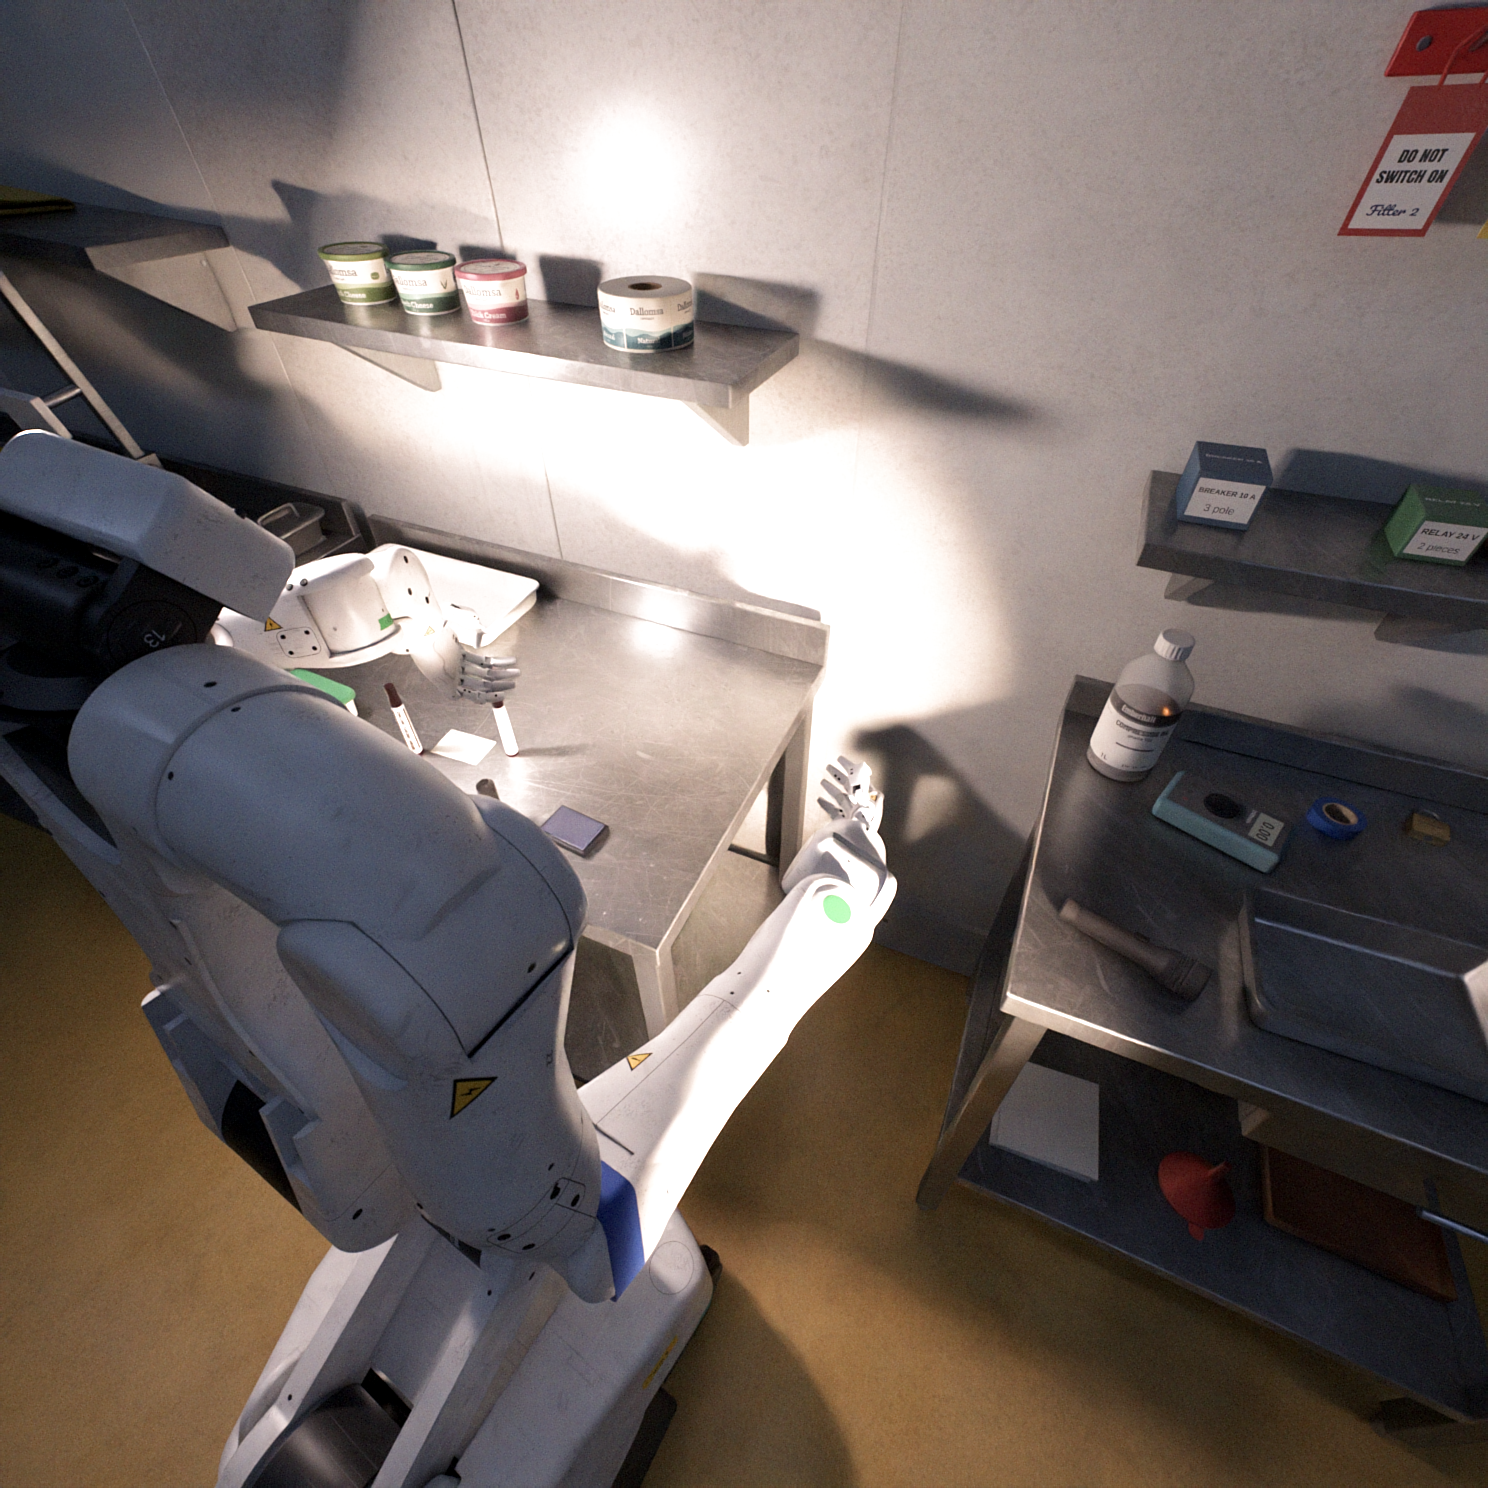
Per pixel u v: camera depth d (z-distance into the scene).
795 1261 1.413
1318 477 0.928
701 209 1.010
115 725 0.328
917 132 0.870
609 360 0.963
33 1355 1.331
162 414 1.746
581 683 1.307
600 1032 1.510
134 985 1.818
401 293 1.096
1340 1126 0.760
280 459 1.681
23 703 0.357
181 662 0.349
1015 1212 1.475
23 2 1.234
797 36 0.861
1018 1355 1.319
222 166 1.268
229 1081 0.628
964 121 0.848
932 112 0.854
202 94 1.203
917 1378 1.295
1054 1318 1.356
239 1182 1.510
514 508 1.493
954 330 0.981
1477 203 0.747
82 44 1.236
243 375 1.559
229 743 0.315
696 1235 1.443
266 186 1.258
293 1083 0.504
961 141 0.859
